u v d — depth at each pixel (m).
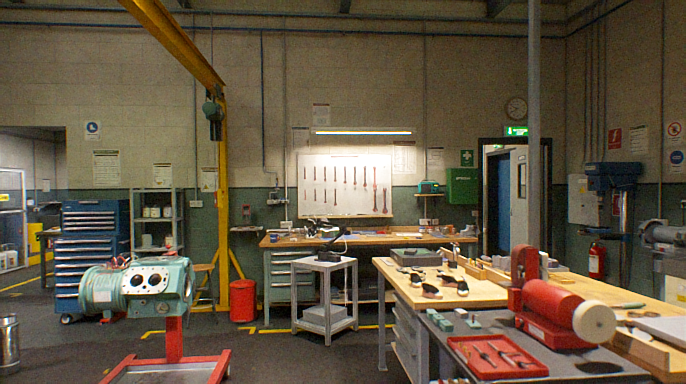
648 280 3.789
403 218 4.799
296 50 4.626
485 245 7.232
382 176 4.743
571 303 1.418
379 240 4.019
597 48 4.388
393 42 4.732
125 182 4.482
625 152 4.042
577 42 4.731
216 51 4.540
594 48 4.455
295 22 4.617
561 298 1.420
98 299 2.136
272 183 4.639
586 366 1.277
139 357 3.255
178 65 4.504
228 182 4.591
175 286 2.138
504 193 6.904
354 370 2.986
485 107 4.861
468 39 4.819
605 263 4.332
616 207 4.165
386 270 2.586
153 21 2.348
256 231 4.462
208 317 4.243
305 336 3.675
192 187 4.554
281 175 4.647
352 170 4.707
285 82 4.623
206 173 4.562
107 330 3.884
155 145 4.503
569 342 1.410
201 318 4.213
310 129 4.665
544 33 4.909
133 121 4.474
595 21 4.333
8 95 4.342
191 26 4.426
